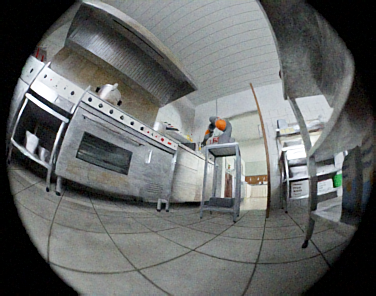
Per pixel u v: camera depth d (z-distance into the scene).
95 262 0.127
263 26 0.994
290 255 0.193
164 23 1.268
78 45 0.660
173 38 1.612
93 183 0.660
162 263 0.264
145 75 1.807
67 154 0.512
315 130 1.262
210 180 2.131
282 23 0.151
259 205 2.257
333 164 0.928
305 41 0.159
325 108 1.207
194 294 0.115
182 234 0.611
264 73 2.042
